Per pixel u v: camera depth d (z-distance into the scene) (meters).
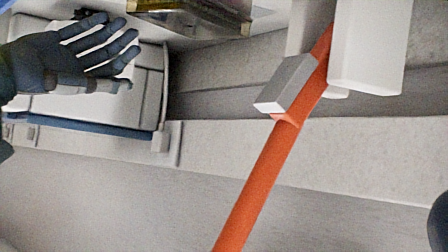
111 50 0.771
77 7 0.987
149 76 1.188
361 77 0.566
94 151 1.555
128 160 1.340
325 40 0.604
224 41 1.088
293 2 0.644
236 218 0.557
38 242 2.099
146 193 1.356
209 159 1.015
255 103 0.590
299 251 0.856
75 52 0.768
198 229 1.122
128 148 1.350
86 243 1.663
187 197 1.179
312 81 0.585
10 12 1.063
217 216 1.068
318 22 0.634
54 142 1.912
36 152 2.322
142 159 1.270
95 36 0.772
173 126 1.137
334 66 0.570
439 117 0.613
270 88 0.586
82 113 1.128
